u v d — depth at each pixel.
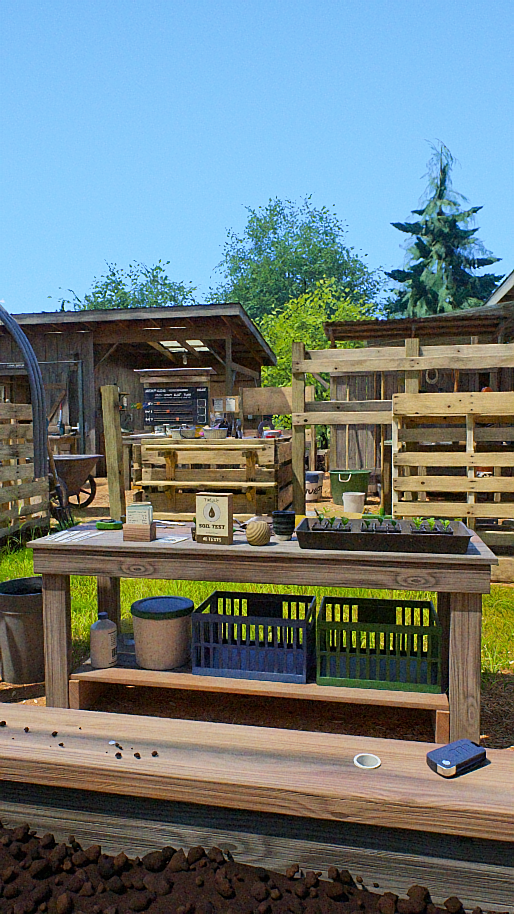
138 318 11.010
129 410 13.109
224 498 2.038
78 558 2.098
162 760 0.792
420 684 1.991
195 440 4.465
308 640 2.126
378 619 2.300
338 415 4.454
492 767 0.769
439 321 7.752
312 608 2.225
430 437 4.172
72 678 2.162
